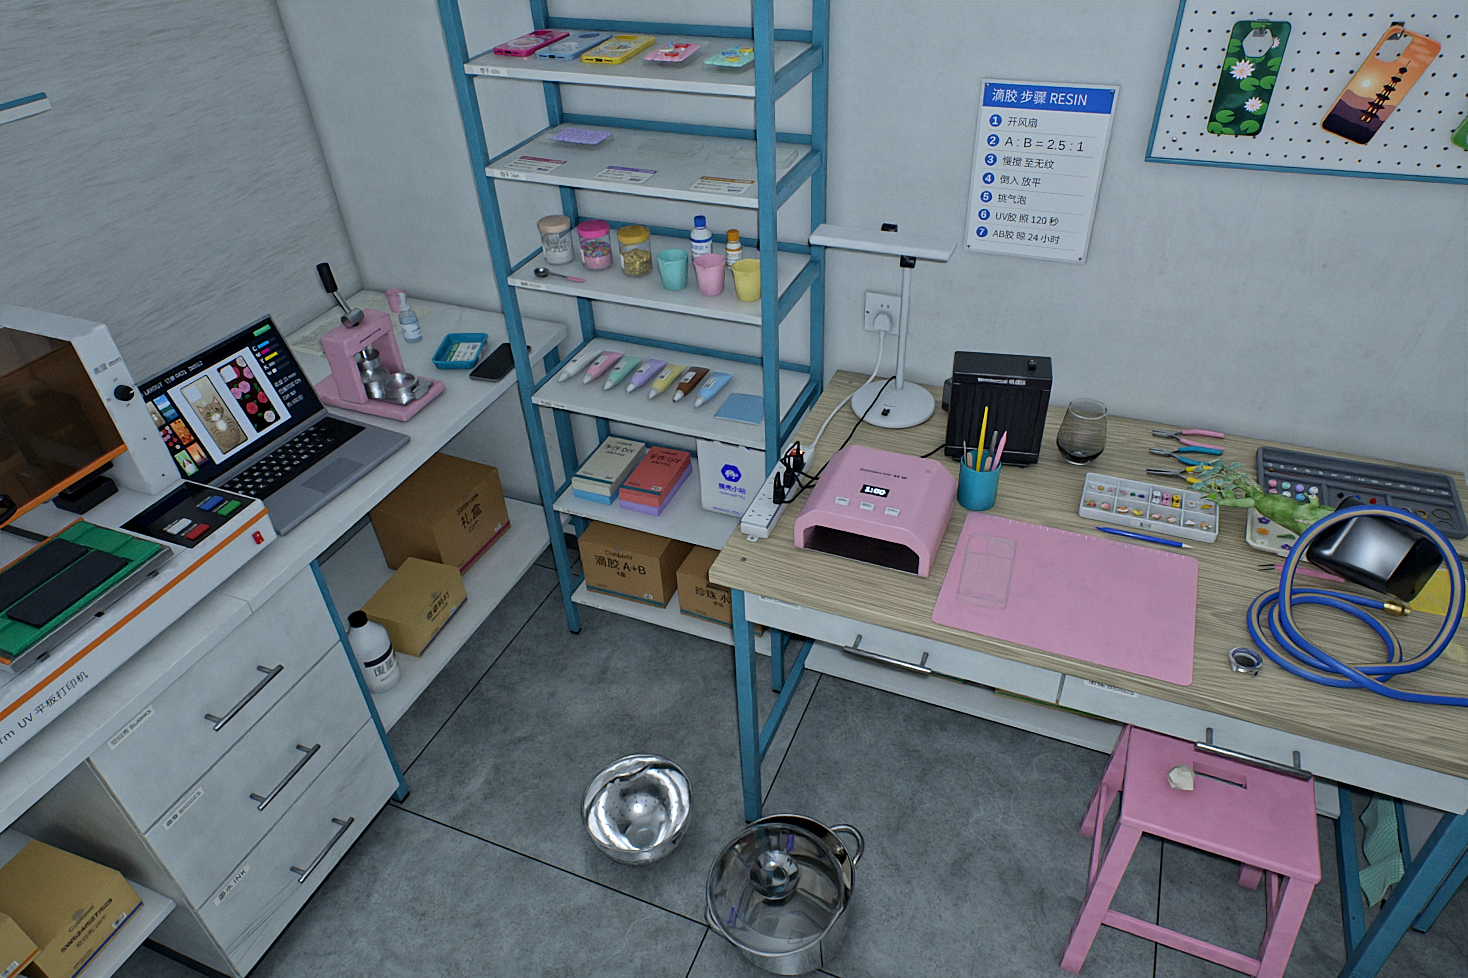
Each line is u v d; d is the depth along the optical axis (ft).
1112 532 5.345
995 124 5.540
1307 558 4.863
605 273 6.344
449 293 7.978
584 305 7.372
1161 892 6.310
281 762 5.751
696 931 6.215
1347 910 5.565
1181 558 5.166
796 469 5.748
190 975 6.153
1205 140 5.145
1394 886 5.958
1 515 4.589
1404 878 4.854
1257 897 6.266
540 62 5.531
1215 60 4.927
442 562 7.824
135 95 6.201
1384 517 4.656
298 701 5.775
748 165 5.767
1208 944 5.389
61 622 4.516
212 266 6.936
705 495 7.253
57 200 5.893
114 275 6.299
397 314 7.884
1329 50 4.731
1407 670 4.403
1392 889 5.973
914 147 5.812
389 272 8.106
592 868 6.596
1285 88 4.883
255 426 6.190
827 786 7.035
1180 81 5.036
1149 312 5.836
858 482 5.310
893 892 6.371
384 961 6.156
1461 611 4.505
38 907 5.078
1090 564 5.156
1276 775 5.267
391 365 6.864
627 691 7.830
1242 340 5.723
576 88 6.459
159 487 5.460
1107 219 5.622
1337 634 4.703
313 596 5.708
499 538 8.474
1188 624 4.783
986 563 5.194
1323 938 6.048
